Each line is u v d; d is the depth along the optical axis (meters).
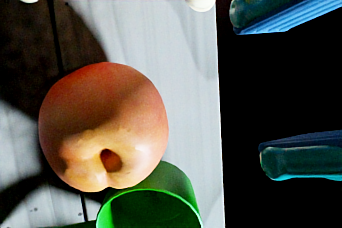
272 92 1.382
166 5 0.331
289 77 1.376
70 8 0.320
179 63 0.347
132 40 0.335
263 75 1.359
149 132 0.274
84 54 0.332
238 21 0.170
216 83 0.358
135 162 0.278
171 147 0.369
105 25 0.328
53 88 0.298
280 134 1.435
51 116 0.283
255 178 1.444
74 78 0.289
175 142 0.368
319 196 1.233
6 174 0.352
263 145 0.169
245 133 1.412
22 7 0.314
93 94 0.274
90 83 0.280
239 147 1.424
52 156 0.289
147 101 0.278
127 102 0.272
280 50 1.342
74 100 0.277
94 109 0.270
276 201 1.332
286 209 1.281
